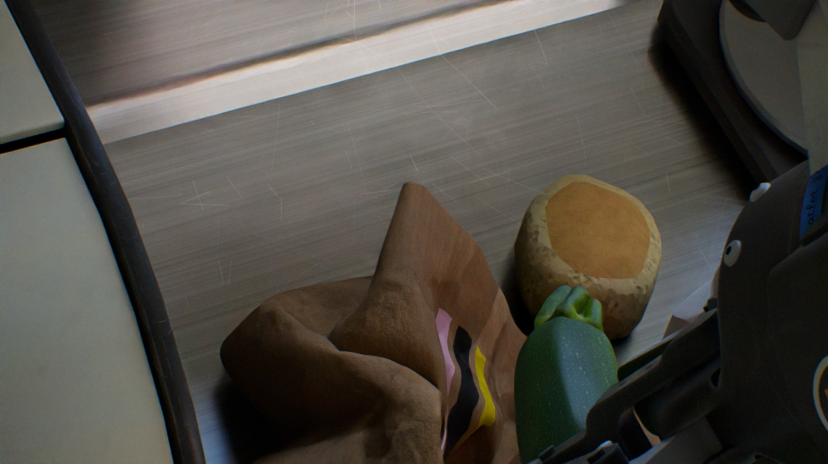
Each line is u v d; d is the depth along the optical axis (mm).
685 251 1158
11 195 840
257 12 1127
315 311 1026
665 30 1235
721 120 1205
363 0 1162
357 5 1162
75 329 826
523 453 709
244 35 1133
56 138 872
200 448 835
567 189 1111
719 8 1242
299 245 1102
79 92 1099
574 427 697
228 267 1084
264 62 1151
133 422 828
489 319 1049
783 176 591
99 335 829
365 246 1111
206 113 1136
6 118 855
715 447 597
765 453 585
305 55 1162
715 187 1189
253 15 1127
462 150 1163
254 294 1078
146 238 1083
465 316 1031
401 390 958
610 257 1088
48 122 858
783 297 523
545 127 1186
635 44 1238
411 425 951
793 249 562
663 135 1202
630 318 1098
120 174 1102
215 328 1061
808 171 574
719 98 1205
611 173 1178
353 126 1155
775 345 526
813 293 514
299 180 1126
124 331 834
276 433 1035
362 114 1161
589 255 1084
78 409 820
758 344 572
